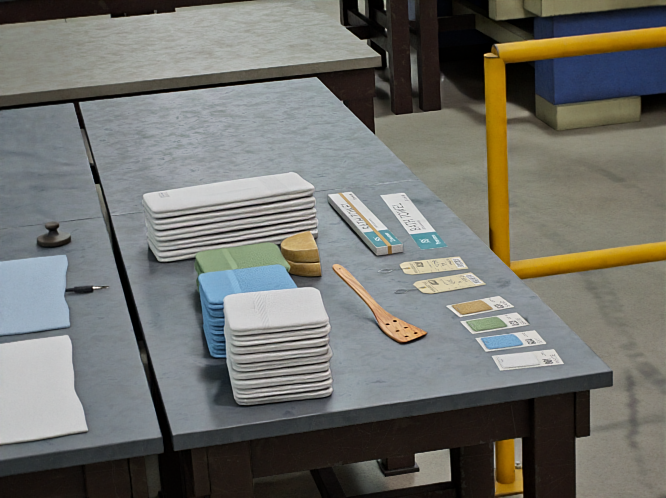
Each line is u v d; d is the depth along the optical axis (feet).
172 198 10.741
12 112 15.242
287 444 8.456
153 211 10.559
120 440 8.039
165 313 9.748
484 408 8.649
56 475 8.221
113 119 14.716
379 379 8.584
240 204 10.705
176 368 8.900
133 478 8.203
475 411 8.642
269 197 10.777
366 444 8.559
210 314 8.958
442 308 9.548
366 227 10.960
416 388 8.440
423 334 9.114
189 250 10.691
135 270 10.559
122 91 16.265
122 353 9.163
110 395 8.593
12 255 11.022
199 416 8.262
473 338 9.063
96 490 8.205
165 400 8.485
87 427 8.213
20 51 18.191
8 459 7.916
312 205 10.874
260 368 8.282
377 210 11.518
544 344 8.915
